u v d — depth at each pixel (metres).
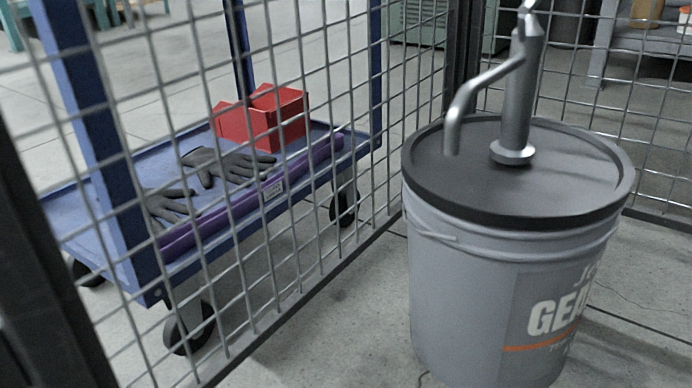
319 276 0.804
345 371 0.851
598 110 1.725
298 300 0.760
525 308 0.669
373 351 0.885
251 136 0.590
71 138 1.736
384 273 1.060
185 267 0.771
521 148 0.684
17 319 0.409
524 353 0.722
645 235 1.127
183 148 1.161
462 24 0.947
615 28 1.859
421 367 0.851
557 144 0.747
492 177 0.674
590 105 0.894
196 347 0.895
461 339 0.738
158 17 3.378
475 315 0.698
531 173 0.678
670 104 1.739
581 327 0.909
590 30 2.305
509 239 0.609
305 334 0.926
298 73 2.223
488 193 0.641
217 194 0.978
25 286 0.407
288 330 0.936
